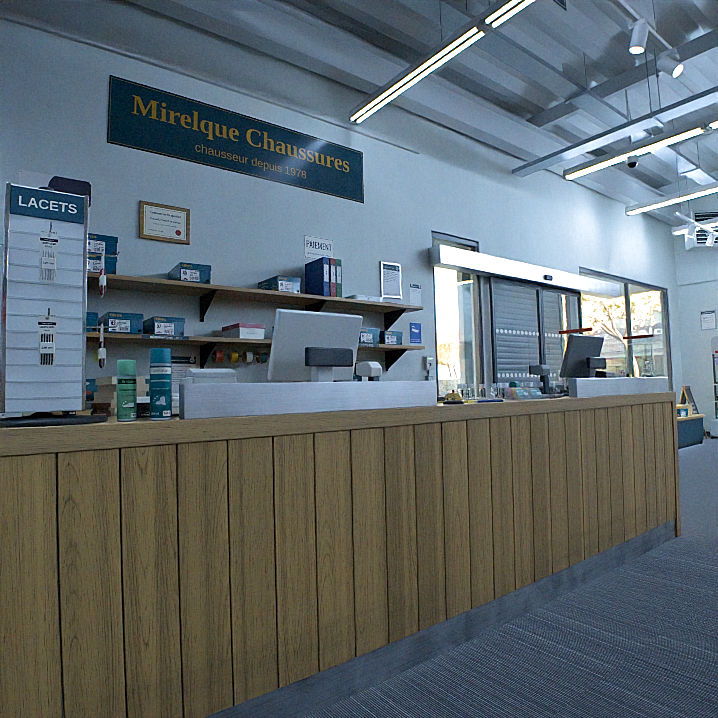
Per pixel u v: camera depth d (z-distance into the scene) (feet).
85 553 3.807
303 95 14.238
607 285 22.980
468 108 17.811
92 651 3.783
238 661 4.480
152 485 4.140
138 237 11.344
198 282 11.011
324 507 5.123
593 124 21.239
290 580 4.845
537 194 20.969
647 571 8.371
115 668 3.871
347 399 5.394
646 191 26.369
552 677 5.406
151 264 11.489
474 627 6.380
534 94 18.865
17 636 3.497
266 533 4.726
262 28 12.967
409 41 15.624
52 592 3.653
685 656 5.653
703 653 5.687
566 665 5.632
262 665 4.616
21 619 3.520
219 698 4.352
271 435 4.796
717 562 8.589
